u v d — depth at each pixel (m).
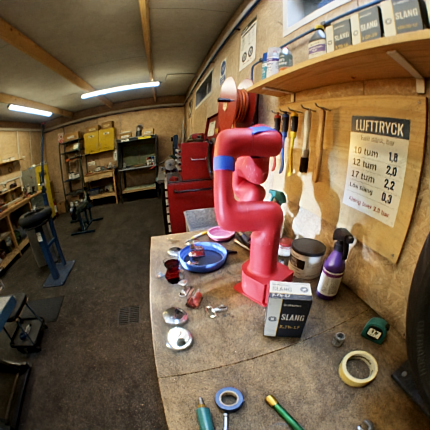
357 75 0.395
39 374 0.777
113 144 4.073
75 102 2.657
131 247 2.639
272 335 0.499
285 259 0.839
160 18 0.956
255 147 0.489
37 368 0.810
